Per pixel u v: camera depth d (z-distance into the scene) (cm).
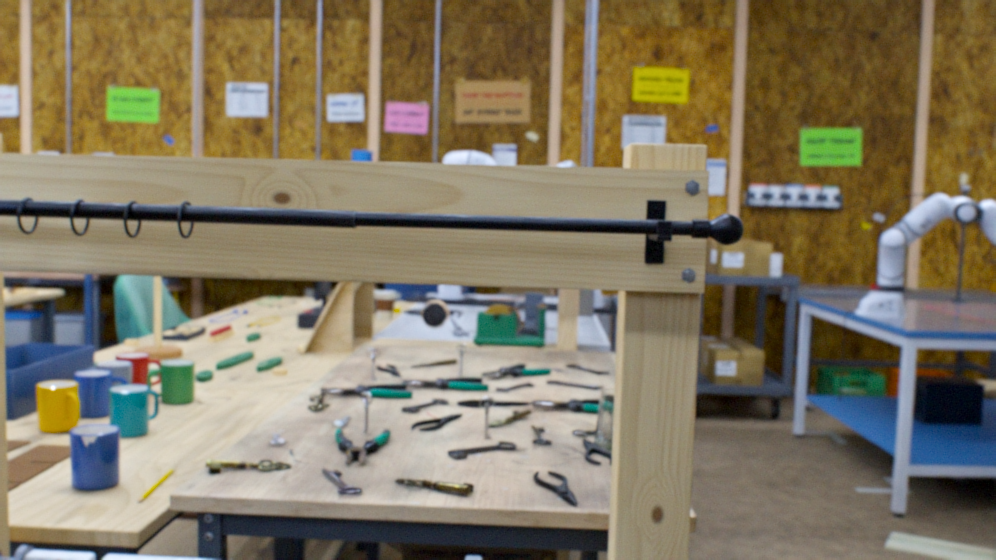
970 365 608.1
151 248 110.7
